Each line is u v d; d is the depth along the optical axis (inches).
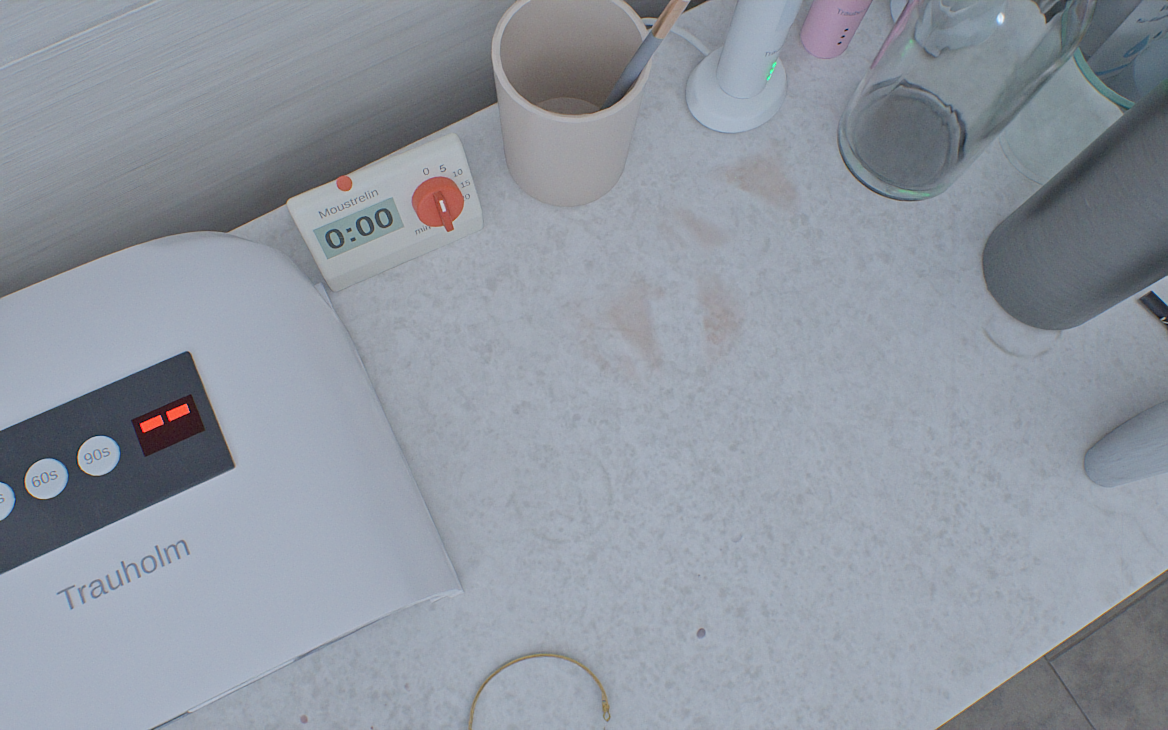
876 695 17.36
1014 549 18.26
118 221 20.26
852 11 19.55
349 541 14.44
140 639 13.55
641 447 18.50
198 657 13.52
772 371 19.08
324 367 15.75
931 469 18.64
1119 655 47.01
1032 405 19.13
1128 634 47.33
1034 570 18.16
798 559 18.01
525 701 17.05
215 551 13.96
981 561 18.16
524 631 17.40
